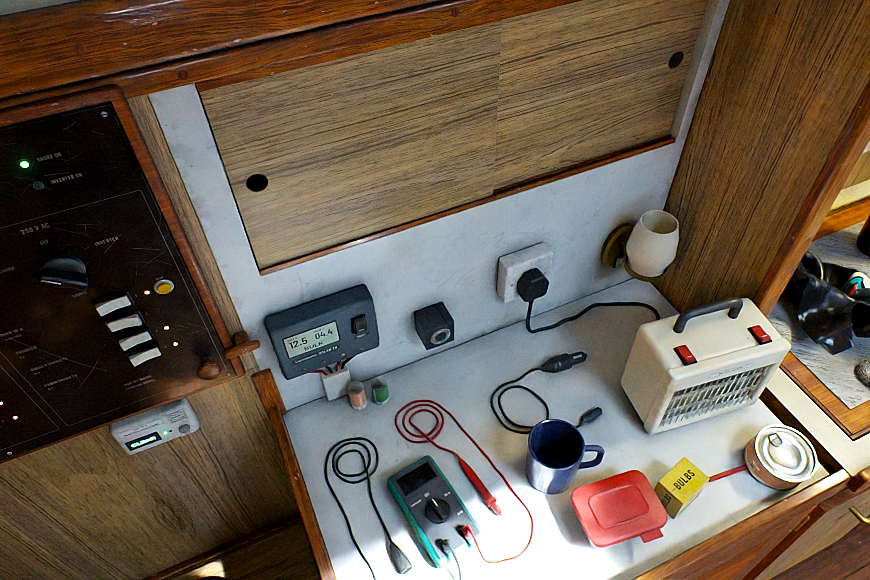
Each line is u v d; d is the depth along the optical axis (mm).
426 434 999
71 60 527
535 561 869
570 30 775
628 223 1081
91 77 545
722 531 858
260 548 1246
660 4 806
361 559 876
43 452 868
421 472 925
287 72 649
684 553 838
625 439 988
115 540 1087
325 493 942
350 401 1033
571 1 729
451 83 743
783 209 867
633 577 851
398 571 864
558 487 910
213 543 1235
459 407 1035
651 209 1083
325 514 920
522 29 745
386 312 973
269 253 803
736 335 907
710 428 997
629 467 957
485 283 1029
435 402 1038
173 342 804
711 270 1043
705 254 1044
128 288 719
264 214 758
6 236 617
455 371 1082
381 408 1037
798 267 1107
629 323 1142
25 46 506
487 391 1054
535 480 918
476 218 913
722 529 891
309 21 588
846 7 697
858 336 1086
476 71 746
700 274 1072
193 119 635
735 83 872
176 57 562
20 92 529
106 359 777
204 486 1088
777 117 827
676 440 985
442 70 725
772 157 855
